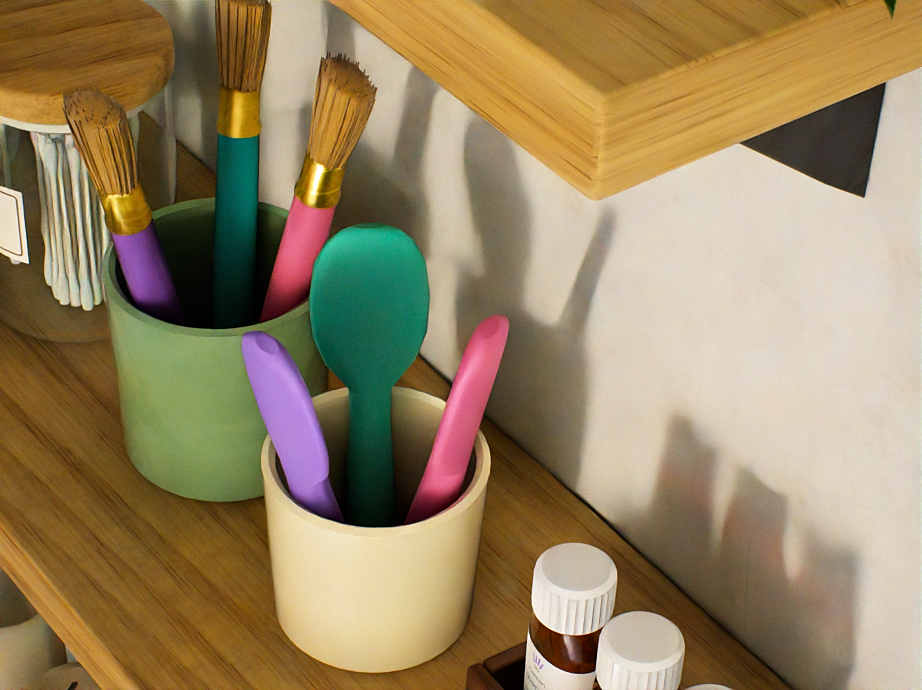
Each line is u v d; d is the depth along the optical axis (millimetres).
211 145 894
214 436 728
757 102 406
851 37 413
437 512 672
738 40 396
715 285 657
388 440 696
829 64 413
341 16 775
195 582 721
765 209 625
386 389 687
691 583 725
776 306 637
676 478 710
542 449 771
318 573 668
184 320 725
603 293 706
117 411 784
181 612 711
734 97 401
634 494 733
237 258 747
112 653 696
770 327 643
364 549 655
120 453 767
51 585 718
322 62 685
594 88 383
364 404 687
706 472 695
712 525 703
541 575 629
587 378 731
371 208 807
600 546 741
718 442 684
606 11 402
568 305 725
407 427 707
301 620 688
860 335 611
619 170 392
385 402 689
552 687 647
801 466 654
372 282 670
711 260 654
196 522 743
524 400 768
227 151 731
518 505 755
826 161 568
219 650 699
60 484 754
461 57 410
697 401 685
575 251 710
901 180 576
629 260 688
